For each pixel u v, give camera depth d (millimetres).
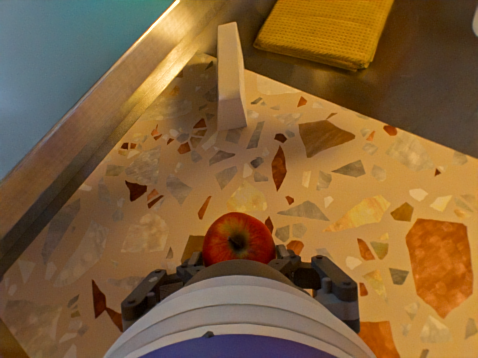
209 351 60
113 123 487
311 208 368
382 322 301
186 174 425
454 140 376
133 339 78
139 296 192
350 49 453
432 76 425
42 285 389
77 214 429
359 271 326
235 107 405
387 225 342
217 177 413
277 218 371
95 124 308
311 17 501
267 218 373
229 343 62
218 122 426
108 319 354
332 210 362
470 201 337
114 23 334
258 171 405
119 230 405
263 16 553
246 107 460
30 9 384
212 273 144
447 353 281
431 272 313
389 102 419
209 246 264
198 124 462
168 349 64
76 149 302
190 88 501
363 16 480
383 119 408
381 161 379
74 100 288
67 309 368
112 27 331
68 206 438
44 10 376
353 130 406
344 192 370
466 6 472
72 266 393
